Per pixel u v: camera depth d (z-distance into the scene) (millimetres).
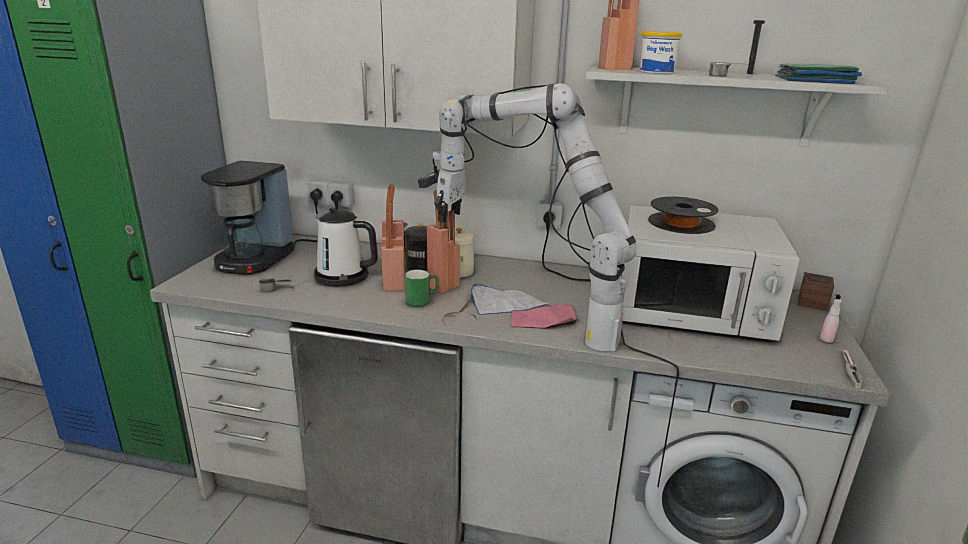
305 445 2099
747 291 1749
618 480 1983
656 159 2077
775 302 1729
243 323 2007
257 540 2222
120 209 2042
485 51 1776
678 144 2042
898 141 1893
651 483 1868
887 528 1811
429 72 1836
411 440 1984
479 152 2207
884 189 1953
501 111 1711
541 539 2160
